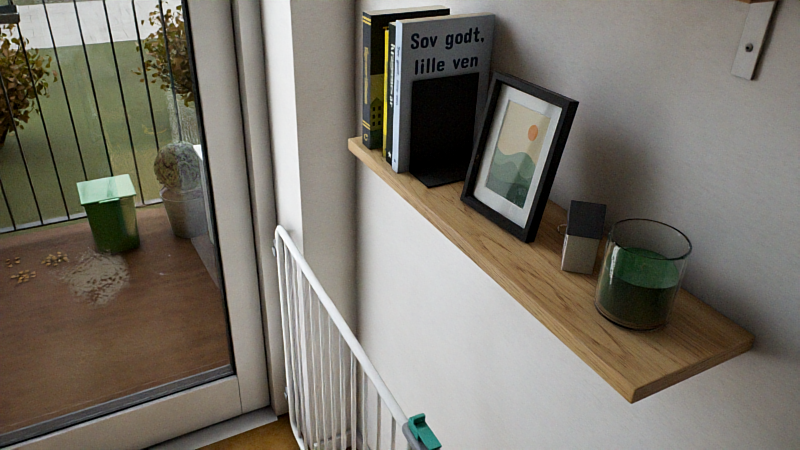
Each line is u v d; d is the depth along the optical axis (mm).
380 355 1644
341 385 1374
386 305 1534
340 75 1388
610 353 631
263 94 1537
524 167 806
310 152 1441
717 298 693
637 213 768
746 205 639
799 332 618
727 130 640
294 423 1967
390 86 928
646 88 716
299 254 1493
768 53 586
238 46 1484
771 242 624
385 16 938
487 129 842
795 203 594
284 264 1681
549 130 767
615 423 887
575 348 655
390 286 1487
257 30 1460
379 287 1549
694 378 746
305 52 1327
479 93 964
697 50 650
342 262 1632
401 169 961
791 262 610
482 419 1229
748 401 687
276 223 1723
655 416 816
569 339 660
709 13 629
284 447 1955
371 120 1008
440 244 1226
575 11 786
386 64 933
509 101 817
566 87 829
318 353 1740
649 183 742
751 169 626
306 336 1589
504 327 1088
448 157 986
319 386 1801
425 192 912
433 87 913
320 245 1575
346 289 1681
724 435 725
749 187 632
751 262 648
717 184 663
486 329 1142
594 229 721
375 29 940
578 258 740
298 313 1623
